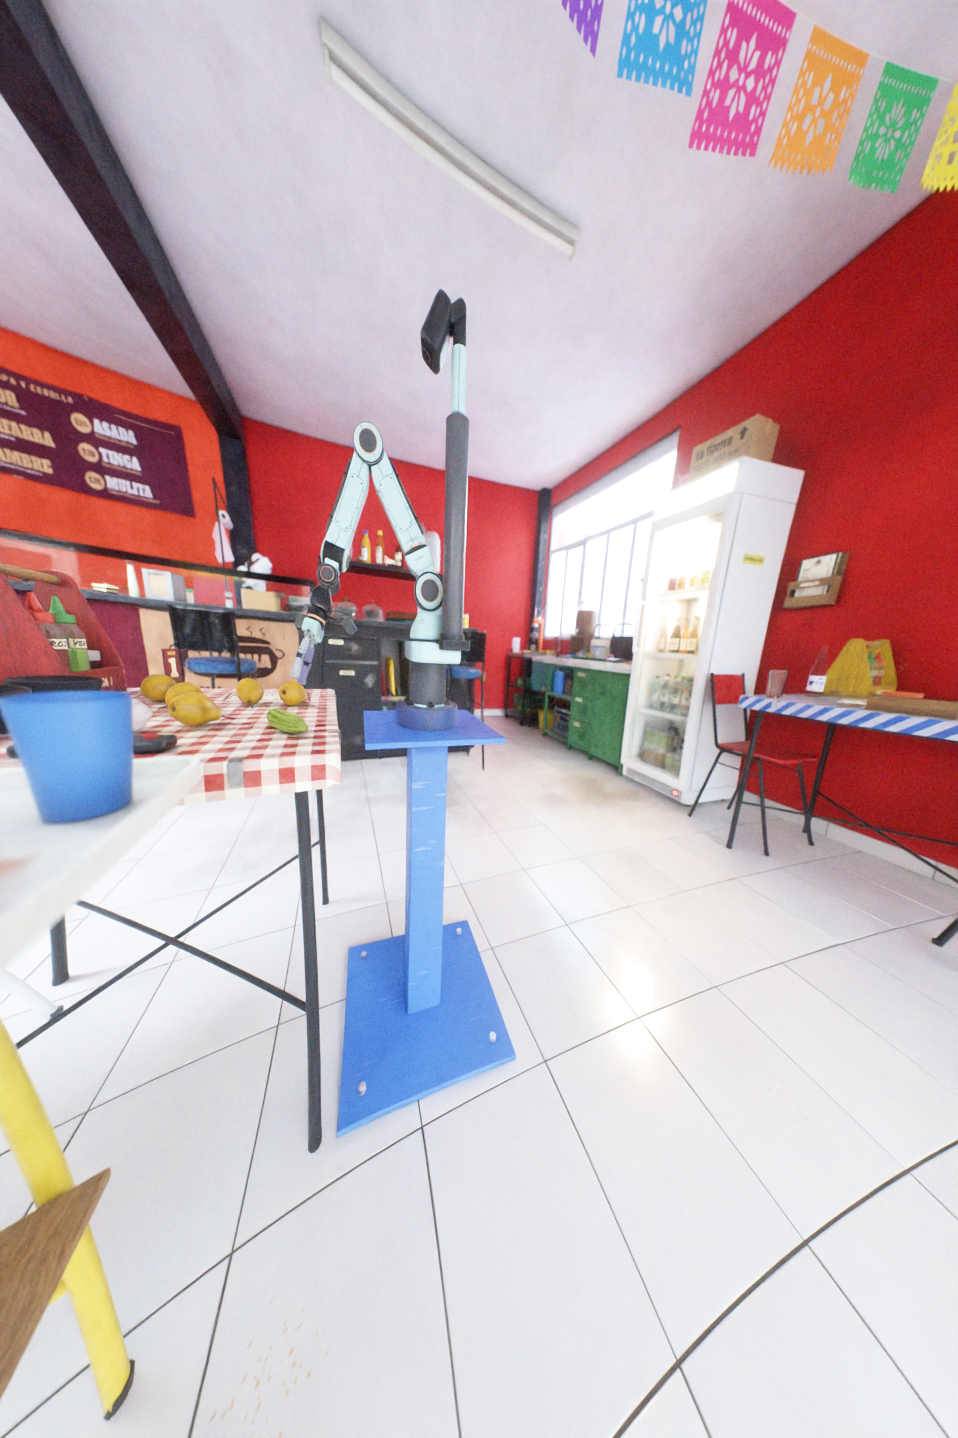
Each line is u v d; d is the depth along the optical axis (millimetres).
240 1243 701
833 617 2218
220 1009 1047
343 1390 597
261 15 1557
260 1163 778
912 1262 782
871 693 1922
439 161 1722
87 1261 542
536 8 1467
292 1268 676
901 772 2019
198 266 2405
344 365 2937
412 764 893
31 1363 648
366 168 1840
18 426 3404
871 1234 796
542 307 2363
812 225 2077
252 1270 678
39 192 2286
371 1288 657
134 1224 733
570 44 1524
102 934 1300
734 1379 638
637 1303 669
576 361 2748
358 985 1091
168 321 2465
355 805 2234
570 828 2108
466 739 803
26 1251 470
